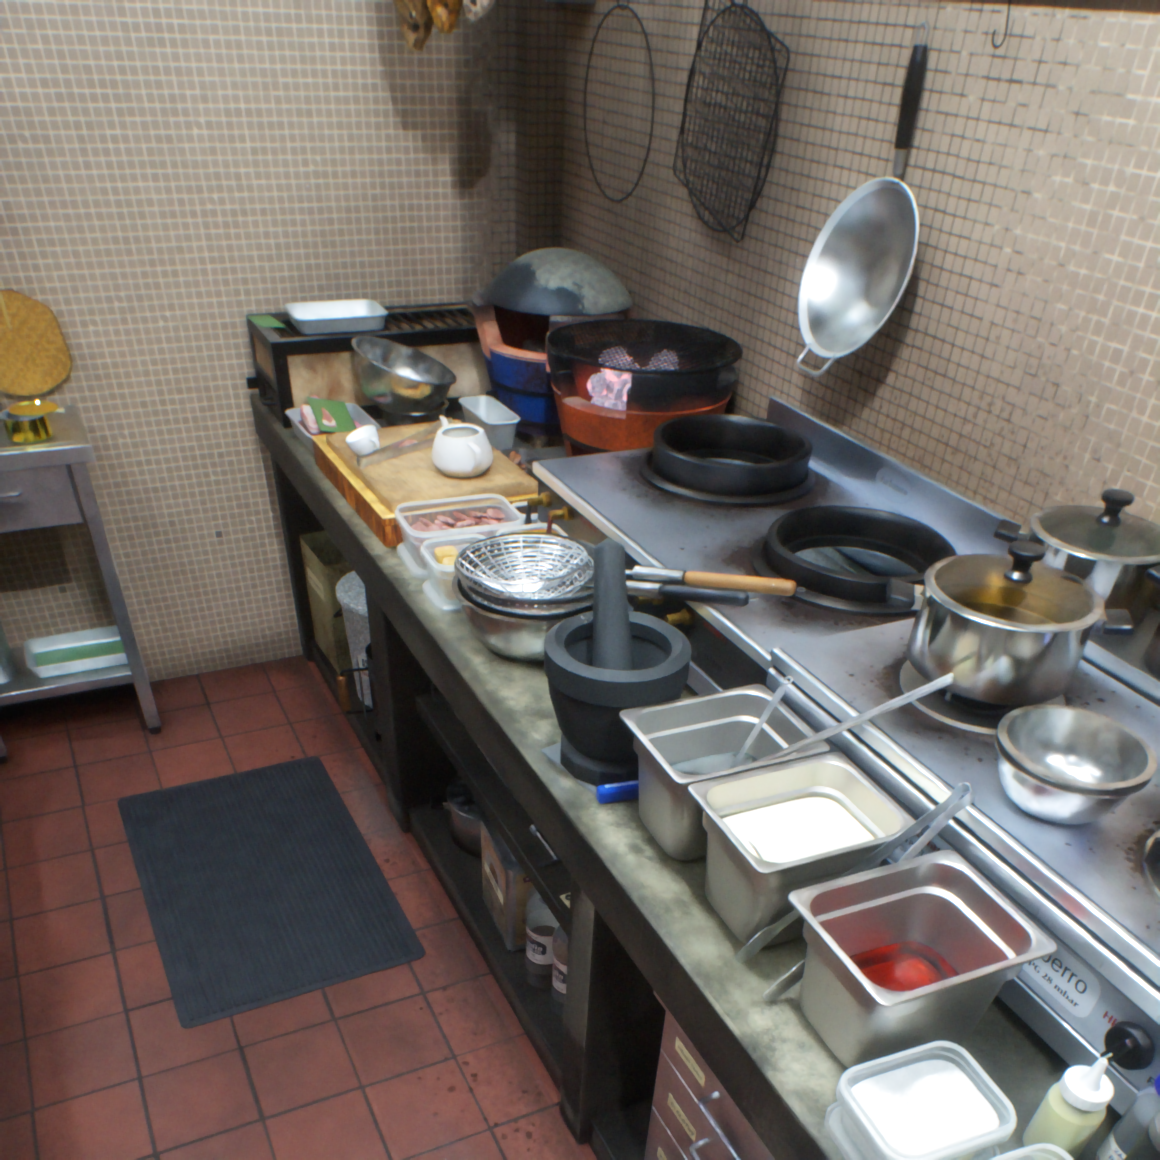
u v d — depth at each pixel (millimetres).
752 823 1257
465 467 2099
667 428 1965
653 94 2175
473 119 2574
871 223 1755
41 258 2384
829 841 1237
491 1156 1938
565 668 1349
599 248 2601
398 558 2037
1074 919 1046
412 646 1945
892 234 1735
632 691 1341
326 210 2564
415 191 2620
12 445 2350
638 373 2007
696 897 1320
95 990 2204
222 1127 1960
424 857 2580
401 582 1958
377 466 2169
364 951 2319
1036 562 1281
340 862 2547
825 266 1827
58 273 2415
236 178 2445
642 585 1597
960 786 1131
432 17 1957
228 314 2616
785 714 1360
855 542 1750
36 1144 1915
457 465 2096
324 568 2834
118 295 2492
